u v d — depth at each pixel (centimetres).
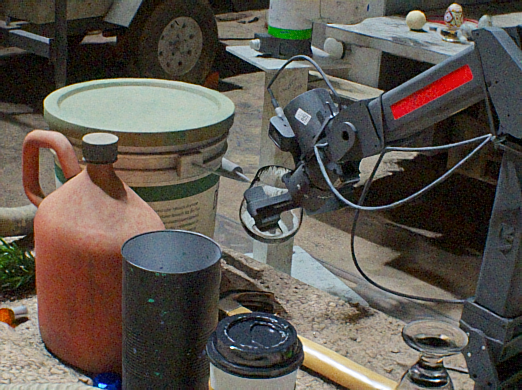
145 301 87.8
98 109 120.8
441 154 466.1
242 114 505.8
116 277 98.4
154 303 87.5
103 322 100.6
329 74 374.4
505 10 388.7
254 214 116.3
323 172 104.9
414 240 361.0
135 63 501.9
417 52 297.9
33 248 134.4
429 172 438.6
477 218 387.3
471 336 95.3
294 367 83.1
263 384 82.2
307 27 276.9
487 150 320.6
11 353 84.8
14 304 118.1
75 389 71.7
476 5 394.1
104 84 131.1
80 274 99.4
